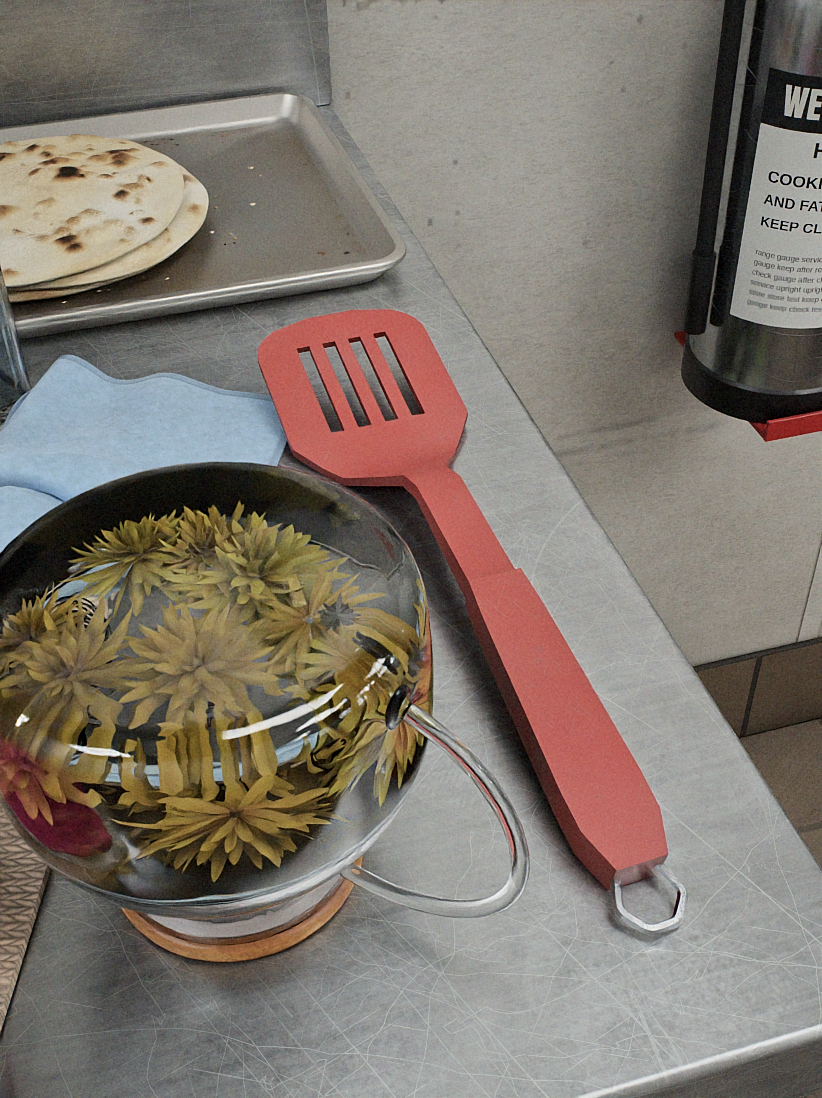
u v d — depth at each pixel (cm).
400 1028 37.2
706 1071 36.2
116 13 83.8
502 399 62.3
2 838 42.0
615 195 108.9
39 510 51.1
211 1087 36.0
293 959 39.0
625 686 47.5
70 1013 37.8
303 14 87.2
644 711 46.5
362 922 40.0
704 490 134.2
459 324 67.9
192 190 76.8
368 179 82.1
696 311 104.3
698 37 102.0
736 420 129.3
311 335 63.1
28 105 85.9
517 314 113.7
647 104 104.4
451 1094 35.7
